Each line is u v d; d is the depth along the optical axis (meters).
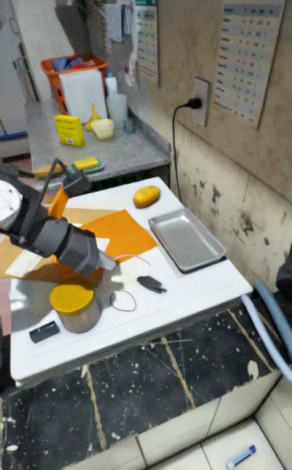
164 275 0.701
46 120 1.564
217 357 0.500
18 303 0.666
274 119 0.555
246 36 0.555
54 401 0.462
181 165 1.043
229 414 0.574
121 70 1.412
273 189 0.614
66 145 1.281
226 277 0.683
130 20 1.113
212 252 0.742
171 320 0.607
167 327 0.620
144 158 1.132
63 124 1.217
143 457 0.547
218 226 0.904
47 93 1.995
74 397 0.465
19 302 0.668
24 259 0.767
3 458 0.409
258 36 0.527
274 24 0.486
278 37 0.493
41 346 0.578
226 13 0.589
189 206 1.083
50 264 0.748
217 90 0.693
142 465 0.586
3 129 2.877
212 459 0.631
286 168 0.562
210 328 0.543
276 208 0.622
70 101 1.387
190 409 0.441
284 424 0.556
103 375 0.489
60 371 0.571
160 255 0.754
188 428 0.518
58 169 1.035
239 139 0.677
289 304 0.572
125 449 0.448
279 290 0.598
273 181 0.608
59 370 0.568
